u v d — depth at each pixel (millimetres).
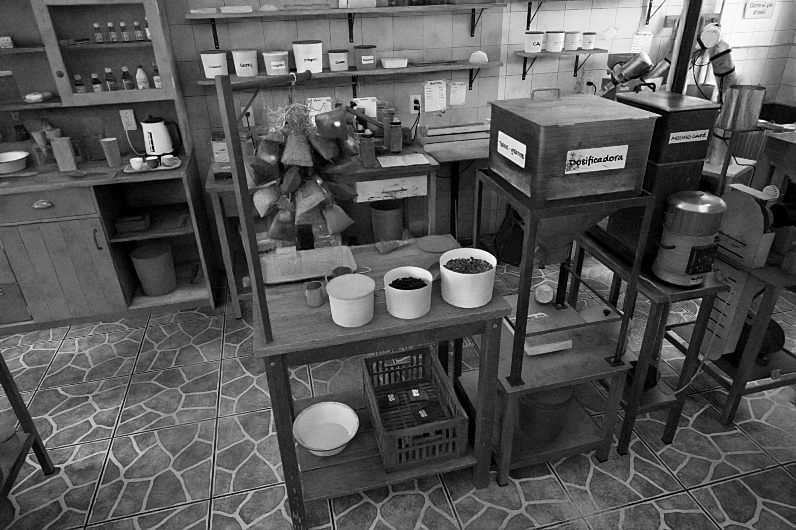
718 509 1956
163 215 3250
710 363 2701
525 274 1651
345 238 3762
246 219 1339
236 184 1299
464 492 2048
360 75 3394
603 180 1598
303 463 2008
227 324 3125
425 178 3063
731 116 2107
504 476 2043
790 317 3049
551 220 1676
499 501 2008
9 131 3023
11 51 2682
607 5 3588
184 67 3126
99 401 2558
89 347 2954
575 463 2159
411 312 1602
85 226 2853
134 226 3022
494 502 2005
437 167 3023
